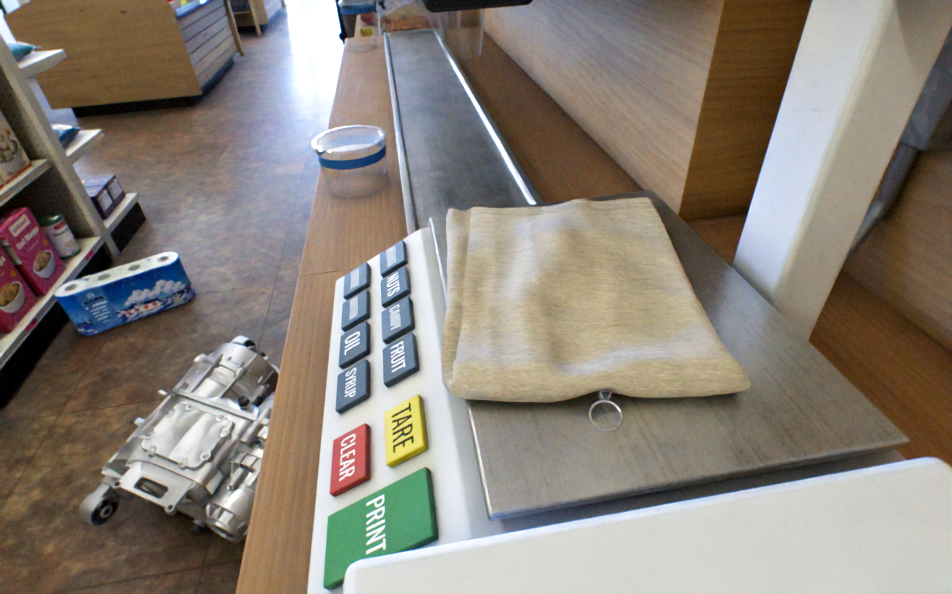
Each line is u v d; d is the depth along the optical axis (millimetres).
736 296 394
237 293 2200
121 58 4220
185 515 1380
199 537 1328
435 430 339
